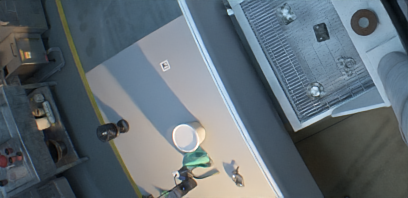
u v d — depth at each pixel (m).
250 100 2.253
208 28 2.166
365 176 3.334
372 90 2.478
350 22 1.852
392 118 3.370
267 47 2.602
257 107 2.308
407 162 3.341
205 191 2.582
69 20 3.443
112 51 3.420
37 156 2.572
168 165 2.596
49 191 2.812
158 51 2.656
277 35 2.552
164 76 2.643
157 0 3.452
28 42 3.019
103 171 3.331
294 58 2.705
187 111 2.625
